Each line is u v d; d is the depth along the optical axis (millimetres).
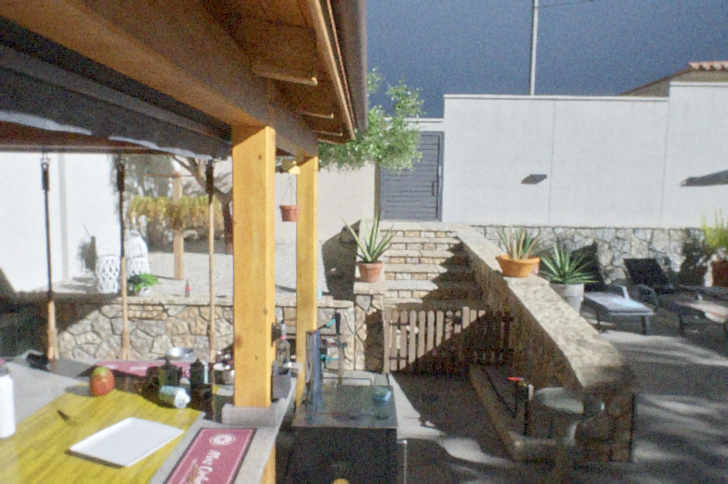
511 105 9972
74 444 1832
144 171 8579
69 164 6272
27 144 2779
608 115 9971
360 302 5199
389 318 5116
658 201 10118
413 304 6301
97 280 5687
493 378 4852
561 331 4195
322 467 2295
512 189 10126
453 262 7570
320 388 2501
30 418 2030
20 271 5551
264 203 1955
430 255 7537
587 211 10152
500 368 5131
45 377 2469
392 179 10092
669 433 4005
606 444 3542
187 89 1222
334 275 6693
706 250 9913
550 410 3075
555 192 10123
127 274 5711
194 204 6078
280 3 1462
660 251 9918
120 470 1669
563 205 10146
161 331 5242
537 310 4651
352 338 5240
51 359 2726
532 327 4594
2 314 4888
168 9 968
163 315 5235
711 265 9659
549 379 4147
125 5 799
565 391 3374
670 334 6849
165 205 6253
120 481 1606
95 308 5237
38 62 839
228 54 1382
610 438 3554
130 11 815
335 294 5719
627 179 10084
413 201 10129
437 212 10141
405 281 7008
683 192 10096
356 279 5565
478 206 10165
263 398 2029
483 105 9978
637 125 9983
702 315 6548
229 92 1398
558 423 3196
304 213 3709
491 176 10107
